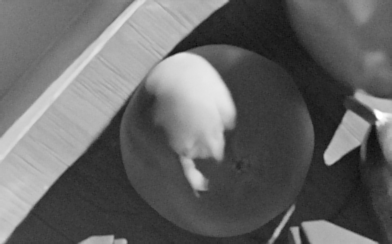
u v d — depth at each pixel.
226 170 0.196
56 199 0.238
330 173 0.263
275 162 0.197
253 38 0.240
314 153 0.259
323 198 0.266
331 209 0.268
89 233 0.245
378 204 0.244
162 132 0.195
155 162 0.197
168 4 0.229
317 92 0.252
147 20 0.229
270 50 0.243
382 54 0.183
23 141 0.229
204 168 0.195
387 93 0.198
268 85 0.199
